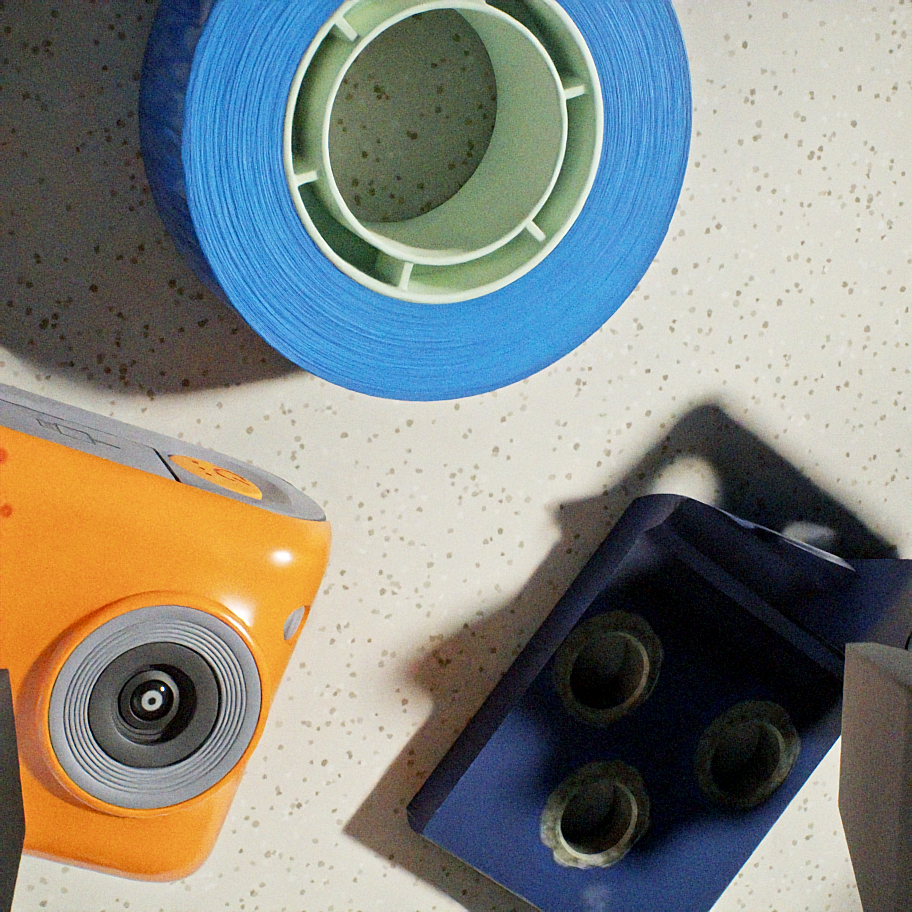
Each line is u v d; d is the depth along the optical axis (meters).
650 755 0.288
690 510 0.275
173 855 0.246
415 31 0.256
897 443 0.295
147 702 0.238
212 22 0.228
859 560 0.279
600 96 0.246
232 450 0.263
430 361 0.248
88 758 0.236
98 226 0.250
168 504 0.235
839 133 0.279
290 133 0.235
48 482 0.229
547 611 0.284
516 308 0.249
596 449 0.280
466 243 0.249
